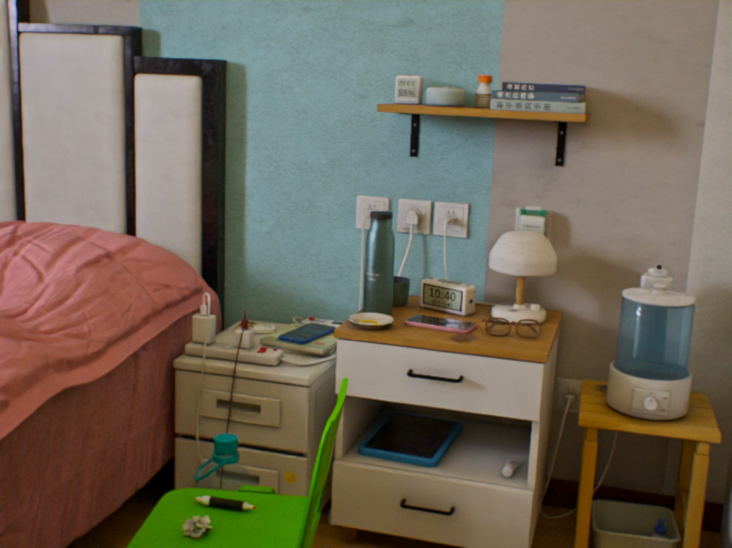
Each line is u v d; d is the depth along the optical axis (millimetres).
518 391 1910
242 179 2446
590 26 2131
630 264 2207
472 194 2282
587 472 2005
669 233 2168
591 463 1999
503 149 2240
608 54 2132
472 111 2094
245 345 2119
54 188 2523
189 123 2383
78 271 2007
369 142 2330
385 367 1983
